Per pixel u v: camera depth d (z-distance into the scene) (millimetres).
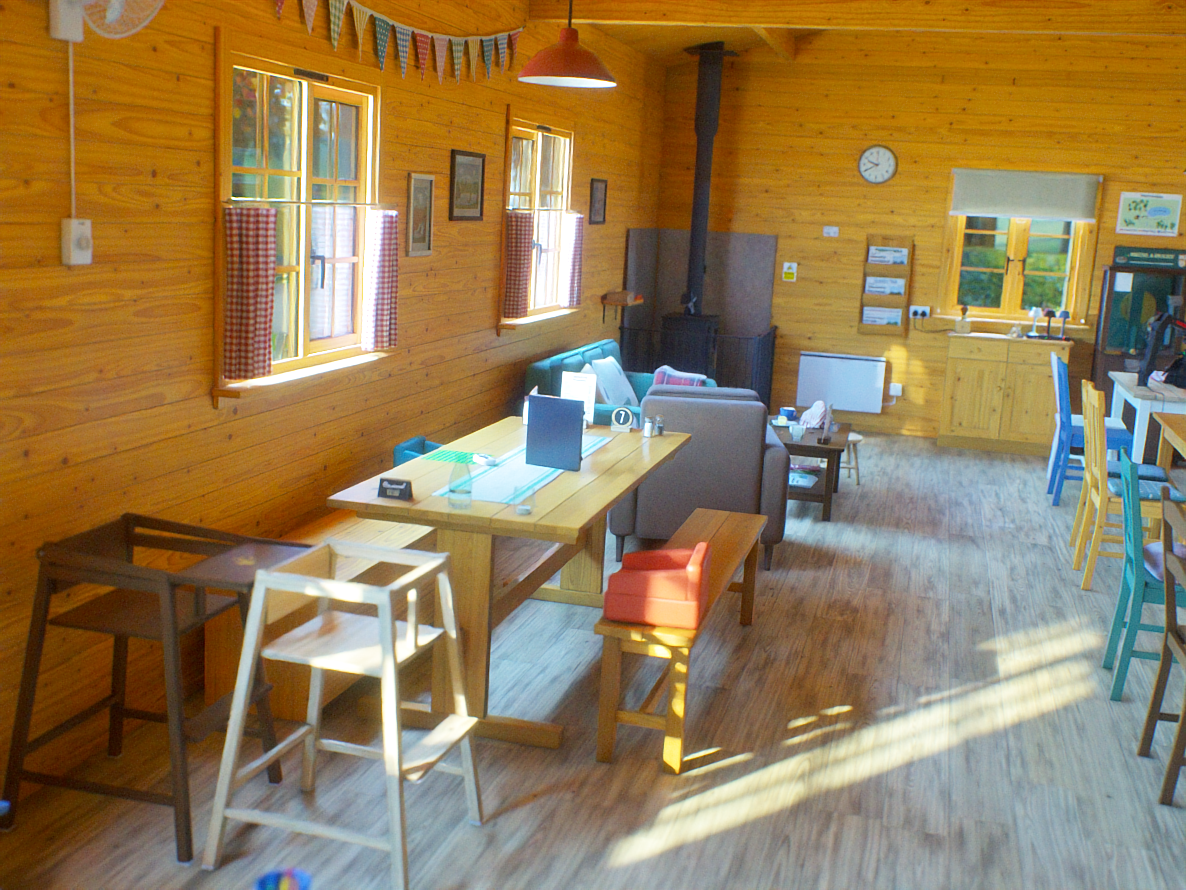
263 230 4403
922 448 10000
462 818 3660
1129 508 4920
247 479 4667
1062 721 4631
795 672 4972
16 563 3512
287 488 4969
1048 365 9858
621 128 9345
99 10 3611
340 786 3813
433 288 6193
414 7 5655
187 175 4108
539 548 6525
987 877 3496
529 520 3928
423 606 5041
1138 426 7918
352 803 3712
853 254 10447
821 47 10257
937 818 3825
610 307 9564
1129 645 4817
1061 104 9881
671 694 3979
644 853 3521
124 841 3428
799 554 6693
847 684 4876
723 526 5270
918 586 6232
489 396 7139
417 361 6092
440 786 3849
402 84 5615
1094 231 9947
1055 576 6549
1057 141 9930
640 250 10191
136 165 3846
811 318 10613
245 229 4313
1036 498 8400
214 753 3984
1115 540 6626
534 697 4576
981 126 10050
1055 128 9919
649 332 10814
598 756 4074
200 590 3465
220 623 4270
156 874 3275
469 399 6833
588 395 5577
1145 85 9714
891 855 3587
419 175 5846
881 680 4938
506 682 4702
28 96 3371
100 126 3667
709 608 4181
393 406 5873
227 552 3510
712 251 10702
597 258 9064
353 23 5110
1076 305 10078
